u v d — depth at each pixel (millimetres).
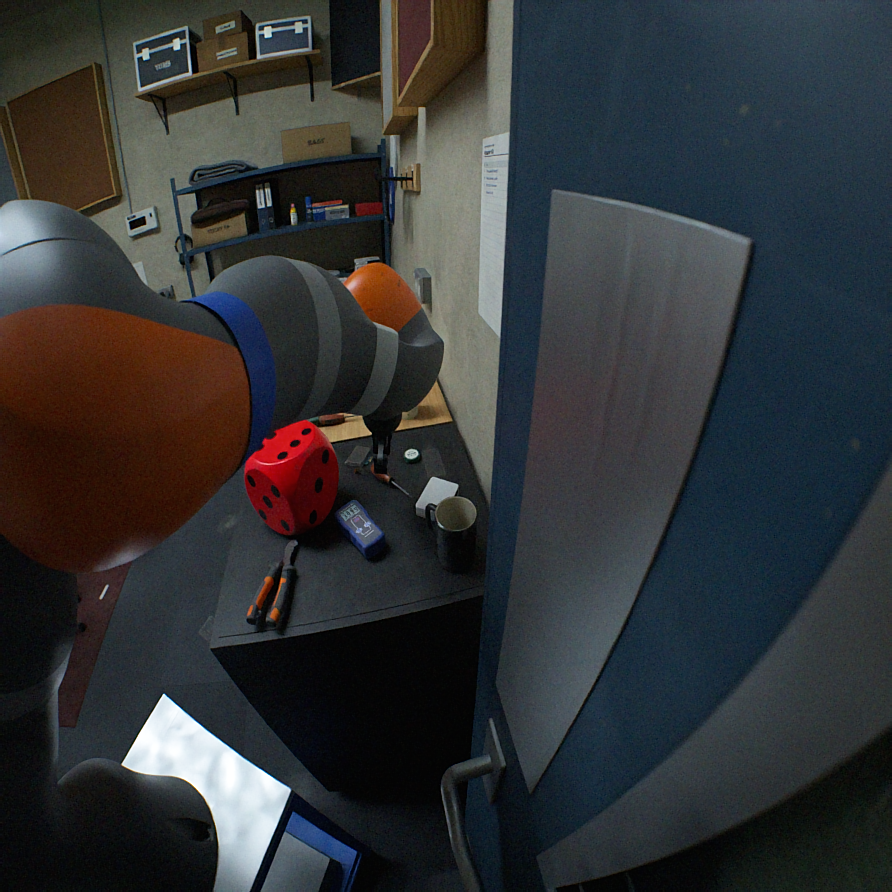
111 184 1801
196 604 1566
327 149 2066
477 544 733
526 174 135
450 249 921
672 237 71
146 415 127
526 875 267
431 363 455
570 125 99
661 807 87
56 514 97
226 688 1294
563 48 91
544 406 151
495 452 227
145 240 2181
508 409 196
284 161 2010
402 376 409
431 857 949
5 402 77
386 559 700
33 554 100
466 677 800
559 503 148
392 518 779
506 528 224
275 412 249
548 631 172
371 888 864
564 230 114
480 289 722
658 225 74
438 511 670
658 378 84
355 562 691
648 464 92
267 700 651
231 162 1902
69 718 999
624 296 91
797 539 51
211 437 168
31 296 88
